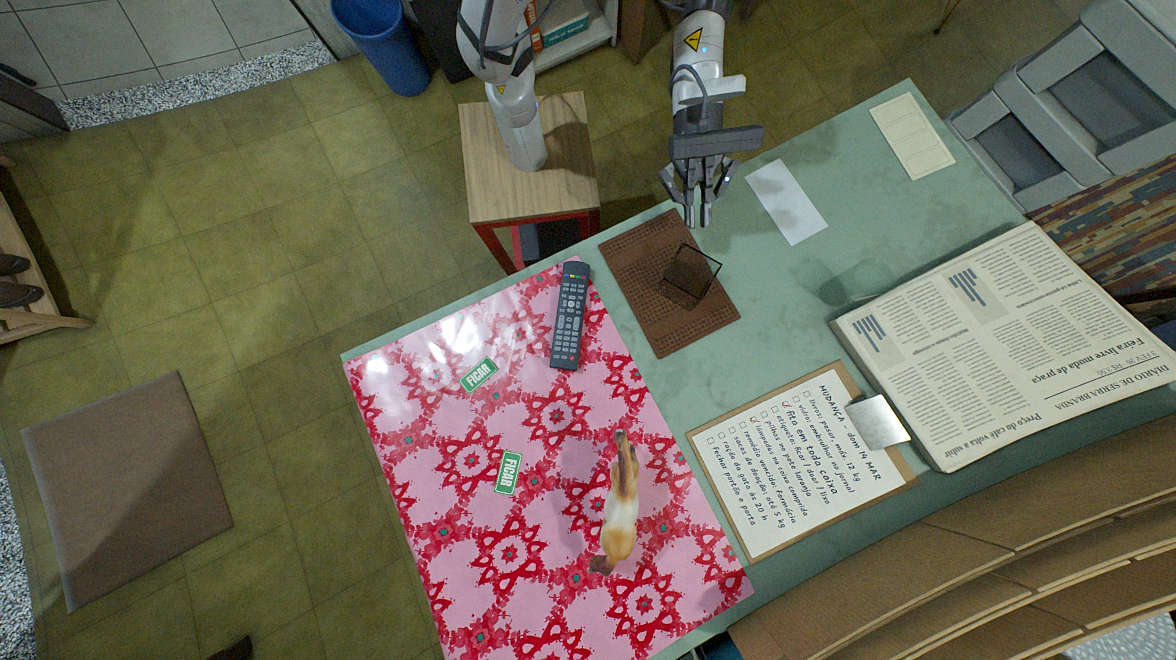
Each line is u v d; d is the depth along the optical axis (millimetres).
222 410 1415
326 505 1353
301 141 1617
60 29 1680
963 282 670
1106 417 652
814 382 655
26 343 1459
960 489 629
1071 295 665
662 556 606
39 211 1547
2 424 1411
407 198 1574
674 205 723
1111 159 991
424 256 1527
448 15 1433
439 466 631
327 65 1683
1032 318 658
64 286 1497
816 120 1642
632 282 690
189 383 1433
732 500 619
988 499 603
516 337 672
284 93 1656
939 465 614
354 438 1395
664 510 619
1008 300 664
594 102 1661
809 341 673
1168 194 1560
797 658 475
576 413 647
